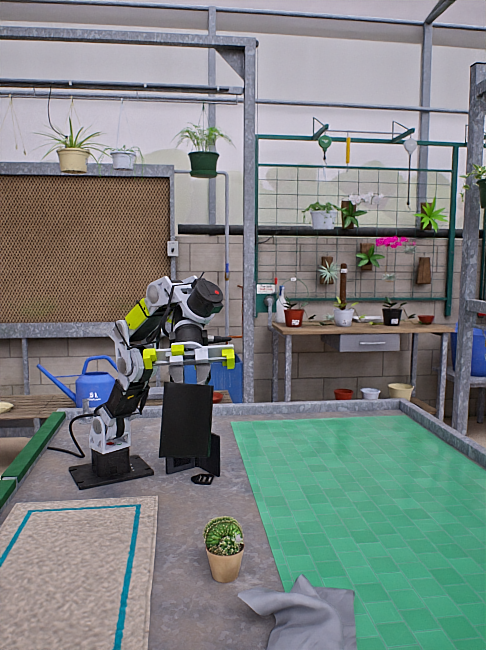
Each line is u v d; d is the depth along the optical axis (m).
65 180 3.392
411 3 3.541
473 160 1.735
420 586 0.817
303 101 3.660
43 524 1.000
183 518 1.039
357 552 0.916
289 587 0.816
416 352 3.806
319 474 1.254
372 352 3.912
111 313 3.541
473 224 1.764
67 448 1.419
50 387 3.648
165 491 1.160
